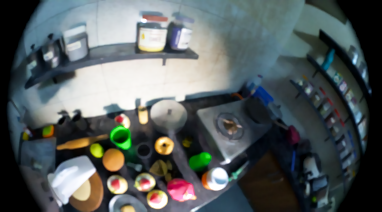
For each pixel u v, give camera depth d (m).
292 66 0.769
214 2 0.313
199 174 0.445
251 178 0.921
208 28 0.415
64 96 0.291
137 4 0.228
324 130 0.492
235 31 0.475
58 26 0.101
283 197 0.528
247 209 0.877
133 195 0.304
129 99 0.536
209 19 0.378
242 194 1.042
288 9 0.385
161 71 0.502
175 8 0.294
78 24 0.159
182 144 0.532
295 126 0.832
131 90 0.500
